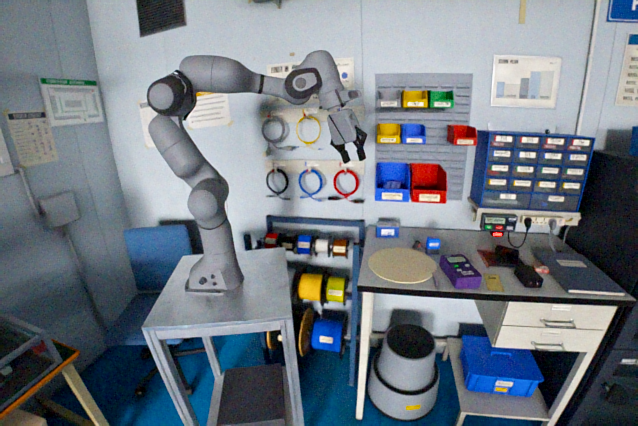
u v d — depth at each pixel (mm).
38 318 1313
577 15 943
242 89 813
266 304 877
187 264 1128
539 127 1132
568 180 1022
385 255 1159
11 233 1190
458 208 1356
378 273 1032
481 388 1201
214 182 861
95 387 1448
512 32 1034
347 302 1710
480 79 1135
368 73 1249
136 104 1606
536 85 1074
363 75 1258
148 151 1701
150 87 679
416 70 1193
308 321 1653
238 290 952
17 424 829
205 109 1505
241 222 1699
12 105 1155
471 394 1210
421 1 1085
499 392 1182
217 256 917
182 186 1722
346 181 1455
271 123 1431
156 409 1349
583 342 847
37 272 1316
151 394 1435
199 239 1833
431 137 1275
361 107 1298
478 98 1164
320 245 1375
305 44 1268
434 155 1299
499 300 862
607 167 920
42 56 1261
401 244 1252
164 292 937
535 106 1103
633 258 785
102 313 1721
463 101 1177
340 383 1527
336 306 1741
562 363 1099
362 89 1282
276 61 1328
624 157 838
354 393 1457
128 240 1562
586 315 813
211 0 1289
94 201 1661
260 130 1473
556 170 1024
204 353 1755
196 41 1383
